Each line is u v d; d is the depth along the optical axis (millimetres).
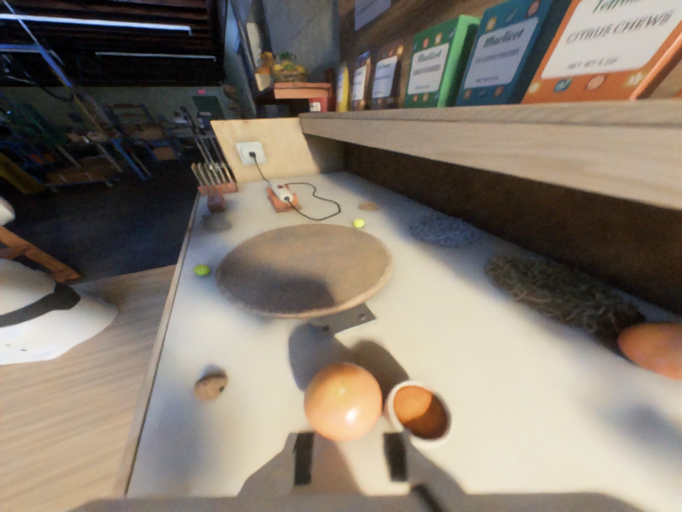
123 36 4617
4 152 5017
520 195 466
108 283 602
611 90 208
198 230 629
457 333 317
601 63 206
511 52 269
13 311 362
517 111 250
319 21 923
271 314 328
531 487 187
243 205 792
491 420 228
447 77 347
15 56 5940
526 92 260
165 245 2058
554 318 335
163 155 5080
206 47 5632
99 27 3306
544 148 240
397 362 284
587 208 379
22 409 344
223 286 382
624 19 187
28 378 385
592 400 241
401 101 661
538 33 242
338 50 878
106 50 6022
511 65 273
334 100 803
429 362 282
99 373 389
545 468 197
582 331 314
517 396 246
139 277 621
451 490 83
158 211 2812
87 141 4614
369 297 361
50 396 359
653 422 223
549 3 226
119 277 623
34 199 3404
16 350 418
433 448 211
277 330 331
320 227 563
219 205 729
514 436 217
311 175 1141
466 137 314
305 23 1034
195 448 216
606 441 211
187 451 214
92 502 73
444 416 201
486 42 291
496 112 269
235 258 453
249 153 906
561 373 266
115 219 2629
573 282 387
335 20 825
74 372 392
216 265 479
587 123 206
